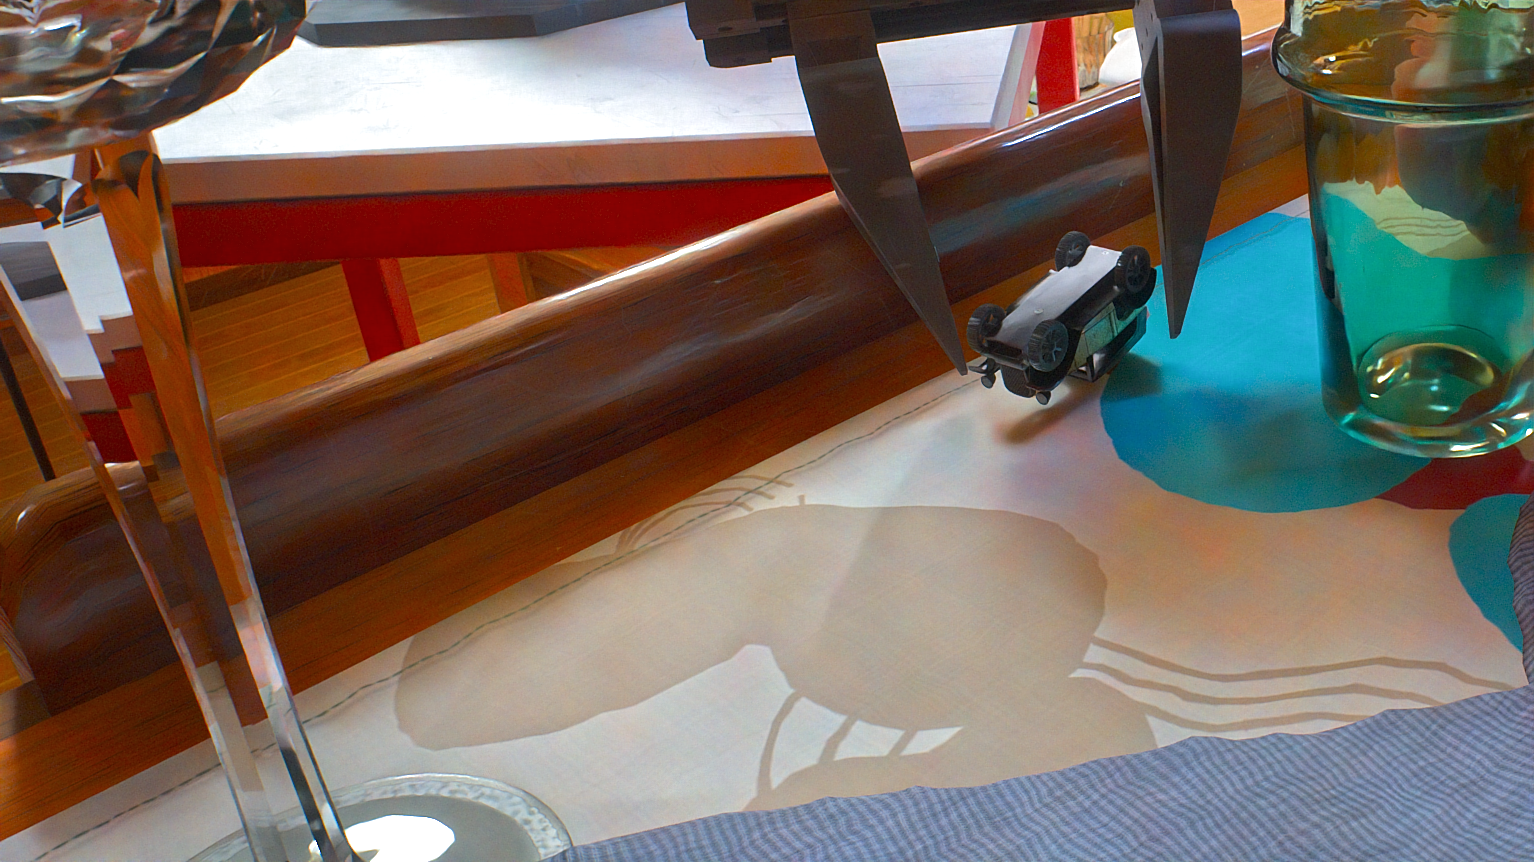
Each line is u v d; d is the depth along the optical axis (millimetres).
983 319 381
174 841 267
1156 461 367
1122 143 487
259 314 2514
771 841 258
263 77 594
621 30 637
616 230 531
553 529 351
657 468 373
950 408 393
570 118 538
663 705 295
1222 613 314
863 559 335
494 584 333
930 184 434
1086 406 392
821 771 277
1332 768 267
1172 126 386
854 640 310
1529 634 302
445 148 516
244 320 2496
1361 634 307
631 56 603
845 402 399
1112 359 405
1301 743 274
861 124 371
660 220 530
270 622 323
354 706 297
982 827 258
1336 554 331
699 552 340
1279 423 381
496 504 357
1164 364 411
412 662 309
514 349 352
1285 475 360
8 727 296
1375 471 360
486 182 521
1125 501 352
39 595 292
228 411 2225
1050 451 373
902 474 366
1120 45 1521
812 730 287
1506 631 306
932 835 257
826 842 257
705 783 275
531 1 648
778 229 402
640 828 266
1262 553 333
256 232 527
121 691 305
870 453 375
